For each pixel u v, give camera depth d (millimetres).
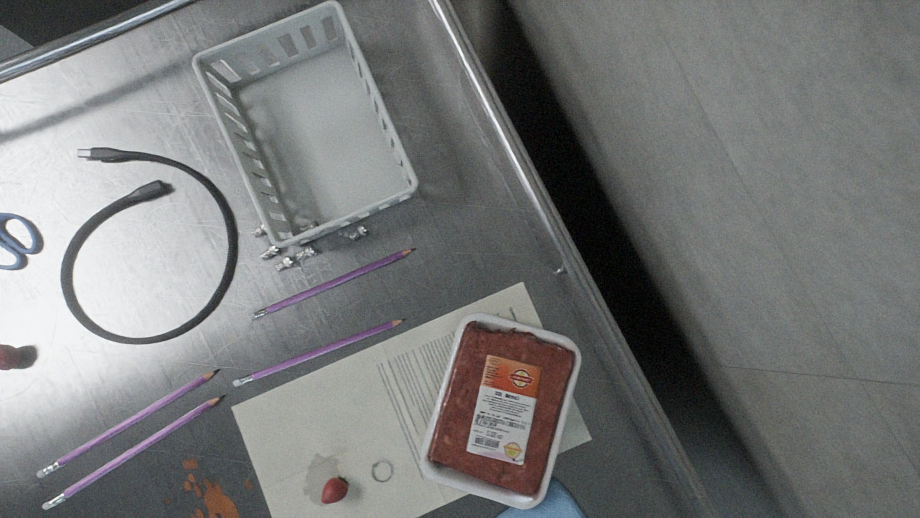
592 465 748
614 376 756
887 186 396
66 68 788
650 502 744
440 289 765
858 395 541
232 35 791
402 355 758
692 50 521
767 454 805
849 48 374
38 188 776
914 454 513
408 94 785
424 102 784
